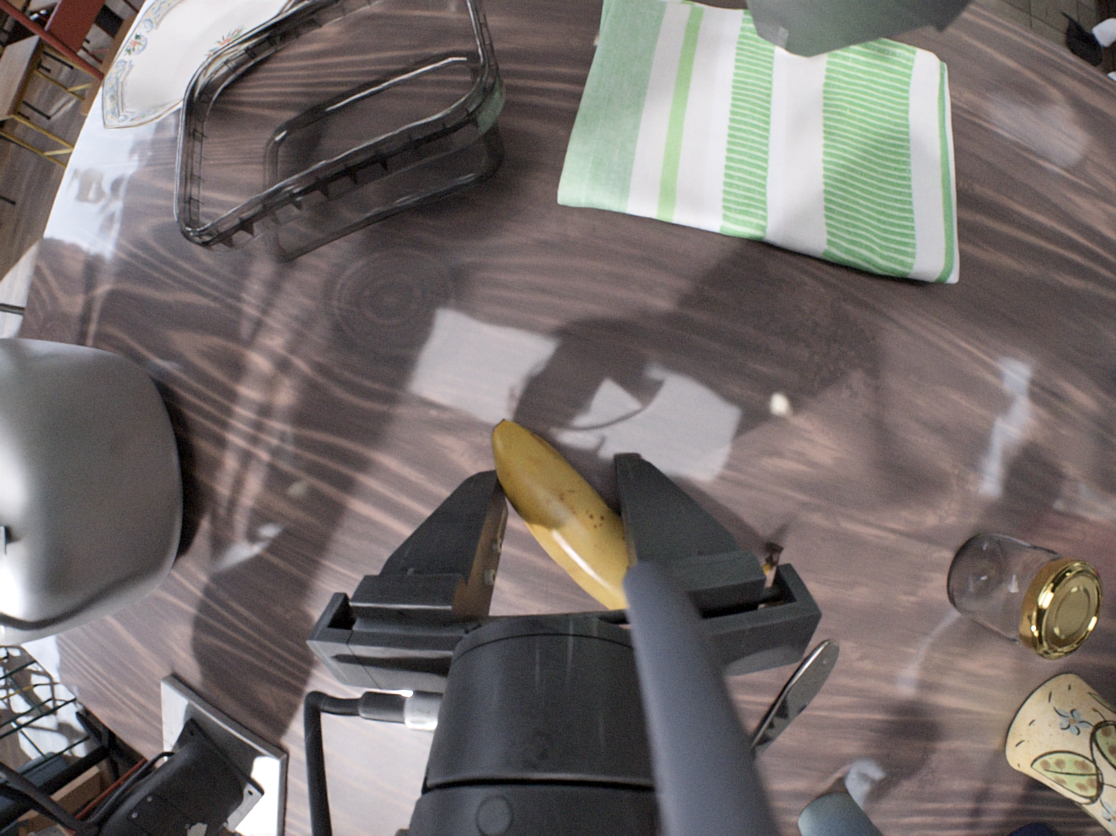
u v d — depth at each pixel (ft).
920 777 0.576
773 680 0.609
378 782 0.672
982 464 0.573
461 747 0.191
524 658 0.239
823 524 0.603
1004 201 0.561
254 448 0.685
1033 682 0.554
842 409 0.600
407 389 0.657
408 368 0.656
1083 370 0.547
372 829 0.677
